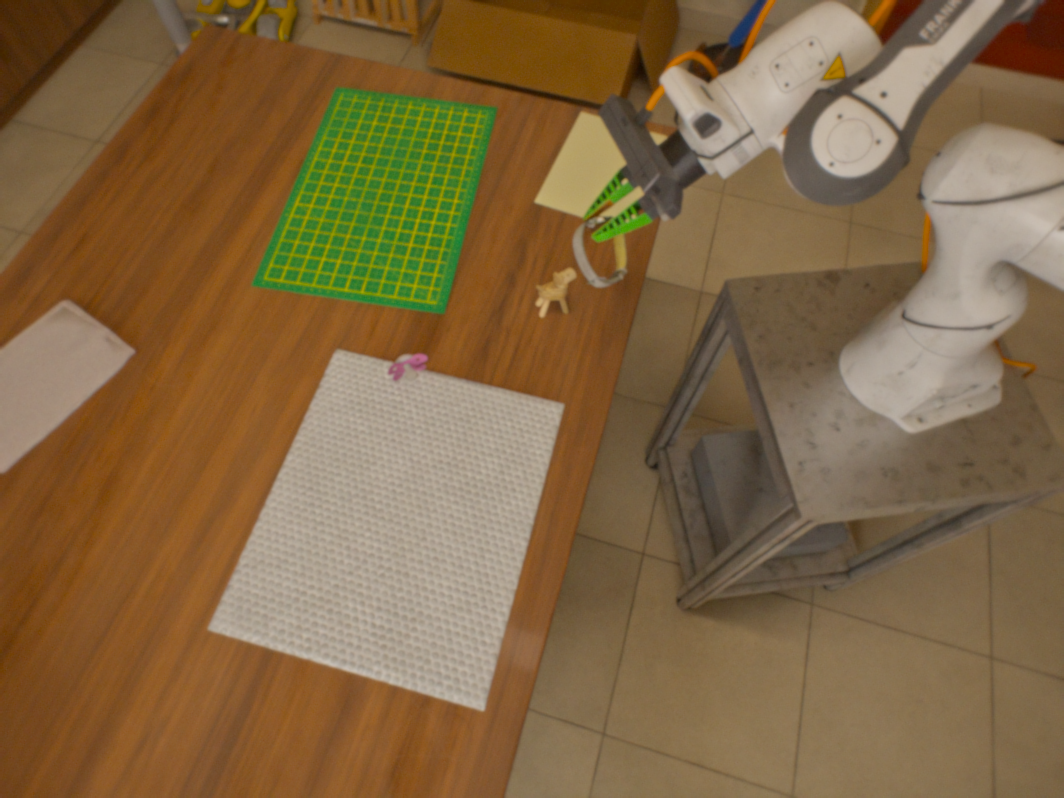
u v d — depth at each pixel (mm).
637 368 1823
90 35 2419
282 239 1054
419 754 735
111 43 2401
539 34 2081
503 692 764
